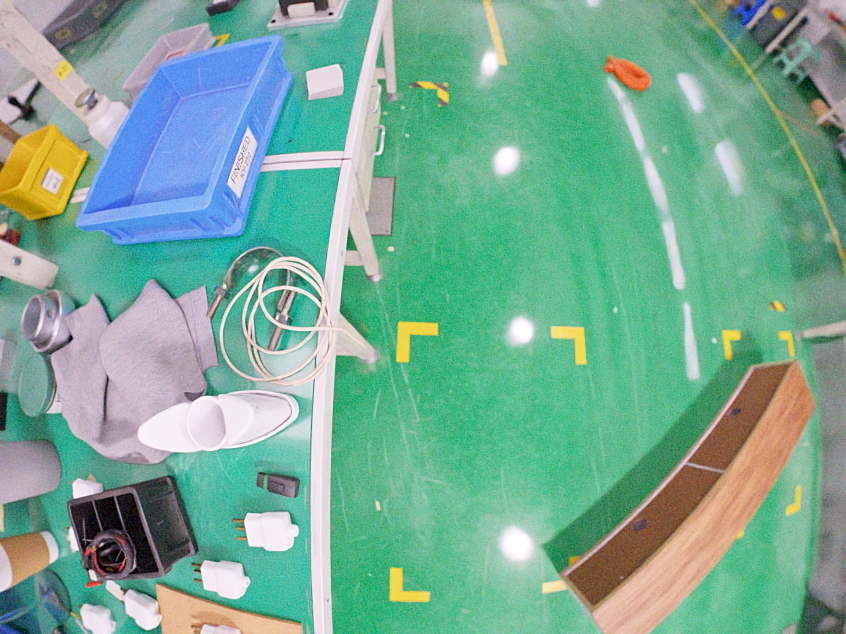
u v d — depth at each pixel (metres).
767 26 1.871
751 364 1.090
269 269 0.292
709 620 0.787
